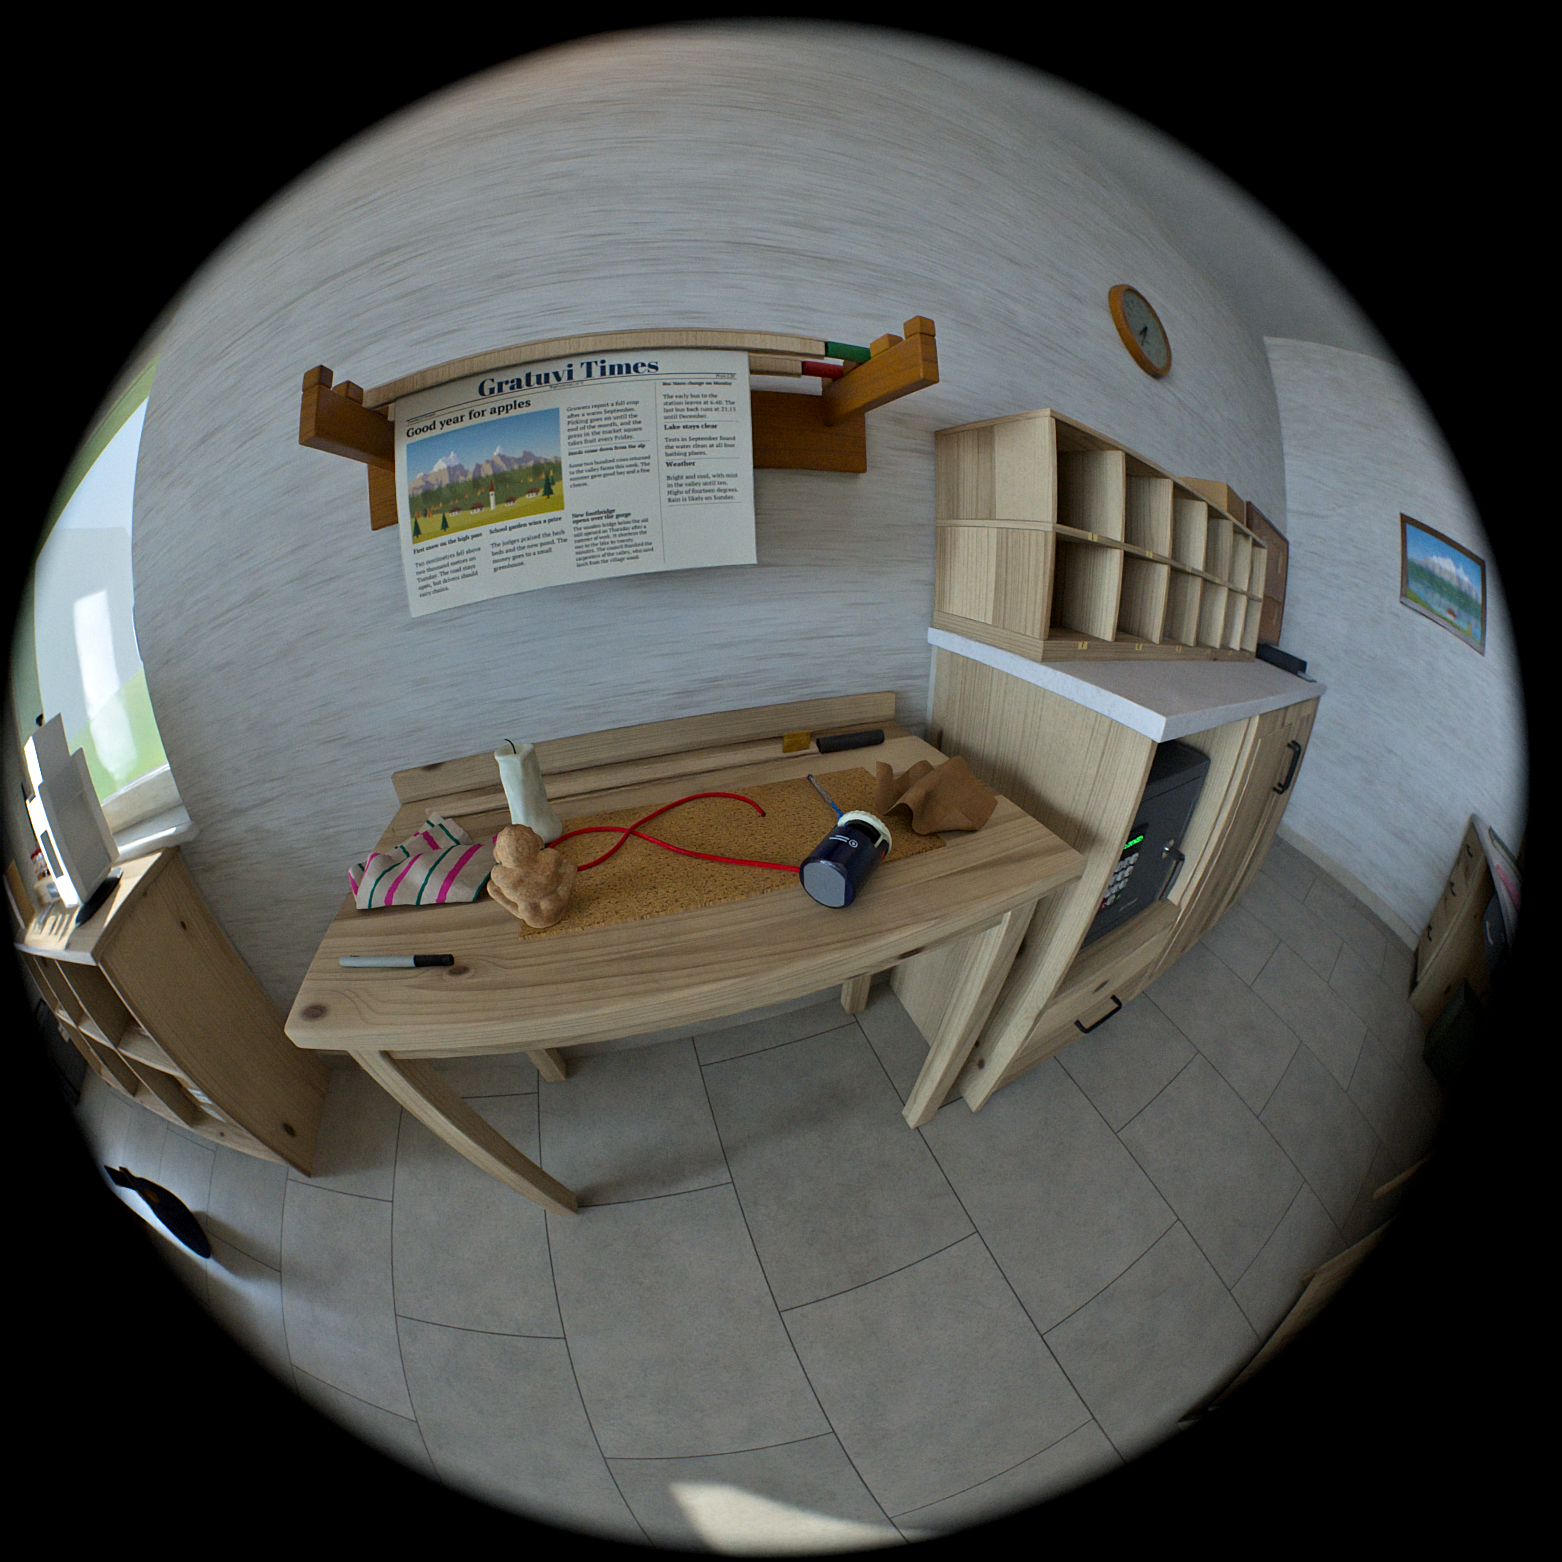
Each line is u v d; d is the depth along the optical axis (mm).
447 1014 297
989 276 459
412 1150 673
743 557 497
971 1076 823
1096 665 557
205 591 333
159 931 333
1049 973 605
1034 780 606
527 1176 525
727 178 295
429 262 248
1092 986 681
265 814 530
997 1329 364
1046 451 425
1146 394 634
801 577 672
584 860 477
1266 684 583
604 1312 449
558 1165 731
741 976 347
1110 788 475
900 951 387
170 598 289
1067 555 612
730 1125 848
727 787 616
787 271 424
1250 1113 533
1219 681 546
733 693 725
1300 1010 692
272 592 405
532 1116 829
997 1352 317
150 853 372
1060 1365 234
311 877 609
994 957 533
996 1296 432
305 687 490
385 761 590
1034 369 576
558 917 393
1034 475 459
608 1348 378
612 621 622
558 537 428
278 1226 303
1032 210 346
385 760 589
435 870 410
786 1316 466
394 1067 340
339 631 483
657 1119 856
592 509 425
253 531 345
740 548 491
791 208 351
